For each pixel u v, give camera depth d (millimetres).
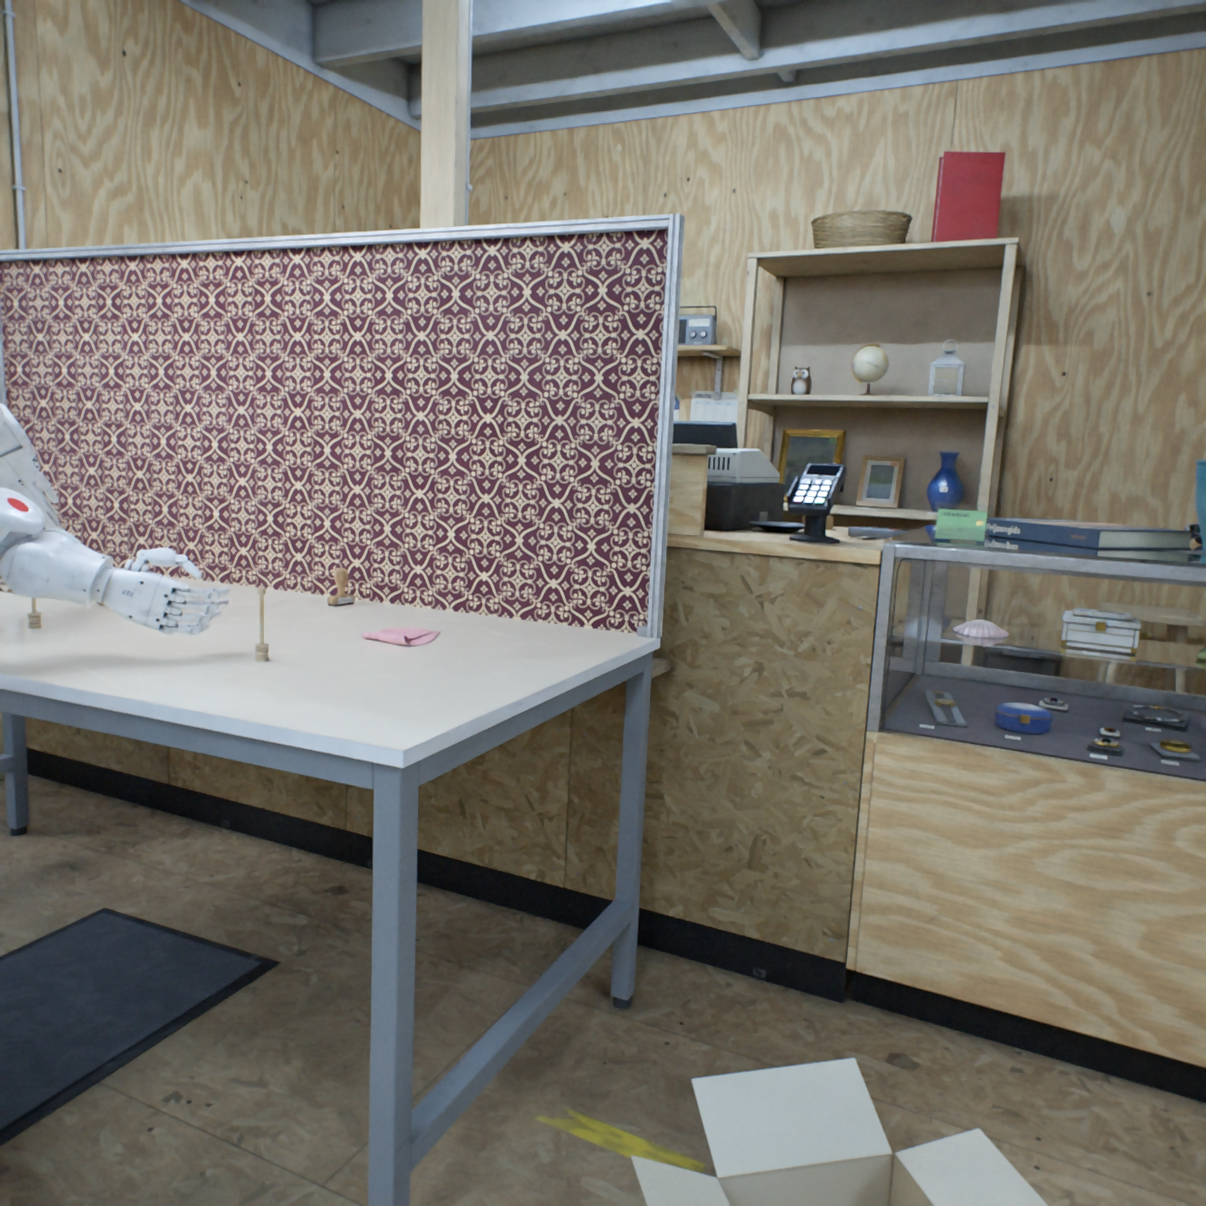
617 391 1741
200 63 3250
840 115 3672
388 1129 1120
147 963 1917
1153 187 3264
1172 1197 1436
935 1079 1677
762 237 3853
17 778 2486
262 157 3522
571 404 1780
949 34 3254
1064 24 3115
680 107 3932
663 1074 1653
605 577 1795
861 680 1796
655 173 4017
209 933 2055
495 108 4074
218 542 2168
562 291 1760
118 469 2264
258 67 3467
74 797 2787
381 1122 1123
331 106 3804
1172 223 3253
